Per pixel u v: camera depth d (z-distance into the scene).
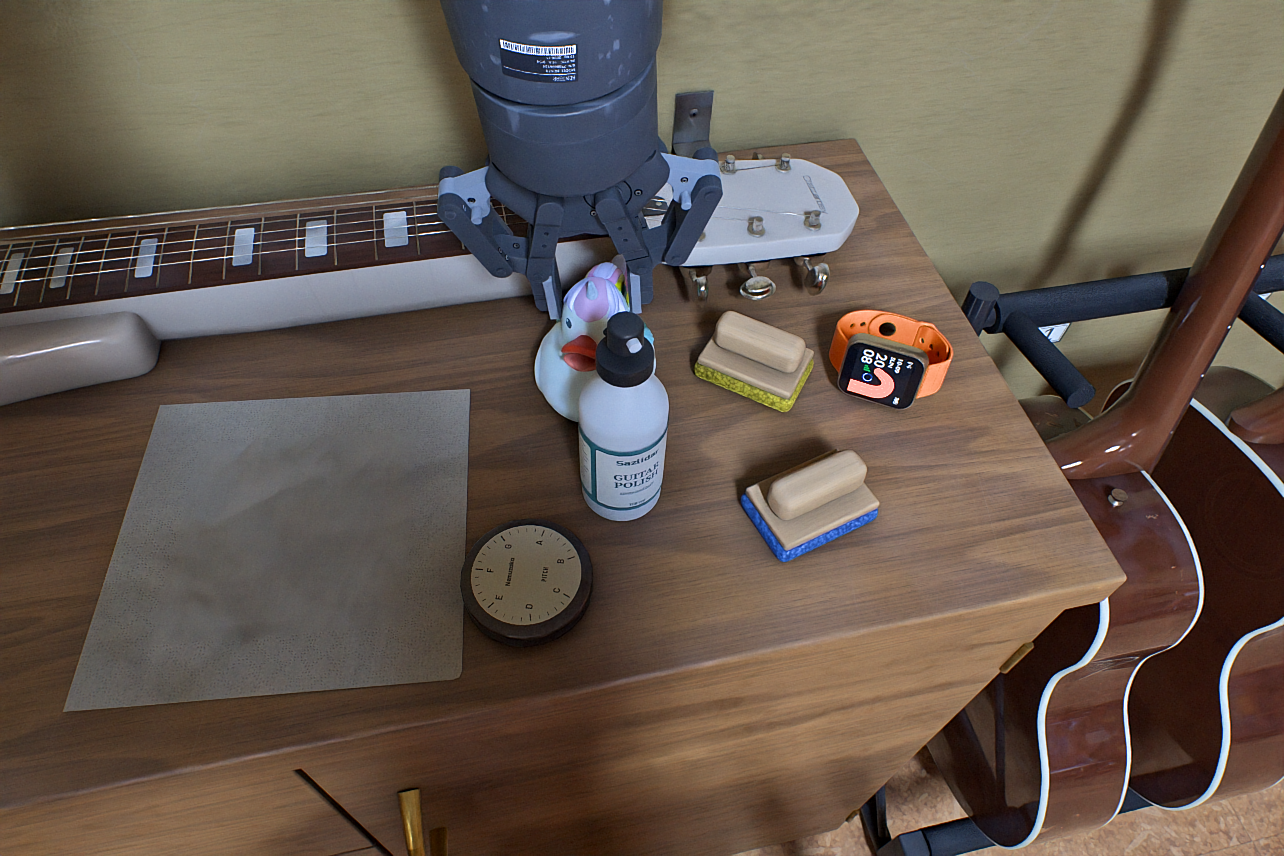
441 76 0.593
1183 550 0.718
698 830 0.795
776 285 0.585
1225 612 0.832
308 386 0.518
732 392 0.526
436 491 0.475
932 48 0.662
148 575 0.438
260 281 0.502
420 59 0.581
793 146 0.683
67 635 0.418
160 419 0.498
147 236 0.514
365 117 0.605
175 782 0.389
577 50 0.284
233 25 0.537
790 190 0.578
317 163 0.626
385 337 0.544
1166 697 0.931
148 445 0.487
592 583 0.431
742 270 0.556
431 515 0.465
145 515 0.459
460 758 0.470
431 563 0.448
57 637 0.418
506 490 0.477
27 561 0.442
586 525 0.465
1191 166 0.834
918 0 0.627
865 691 0.541
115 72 0.544
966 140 0.745
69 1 0.506
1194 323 0.670
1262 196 0.597
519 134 0.324
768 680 0.479
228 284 0.498
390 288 0.529
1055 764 0.828
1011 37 0.670
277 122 0.594
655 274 0.588
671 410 0.516
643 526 0.466
